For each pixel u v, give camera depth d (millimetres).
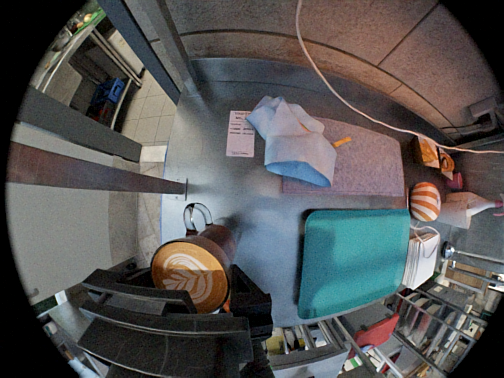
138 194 1018
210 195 228
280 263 234
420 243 237
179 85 281
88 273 445
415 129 306
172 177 219
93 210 562
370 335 723
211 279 86
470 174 235
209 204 227
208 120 236
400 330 1188
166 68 218
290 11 121
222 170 233
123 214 840
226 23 143
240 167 237
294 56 212
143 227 1006
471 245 205
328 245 243
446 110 201
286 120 217
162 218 216
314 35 160
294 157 183
